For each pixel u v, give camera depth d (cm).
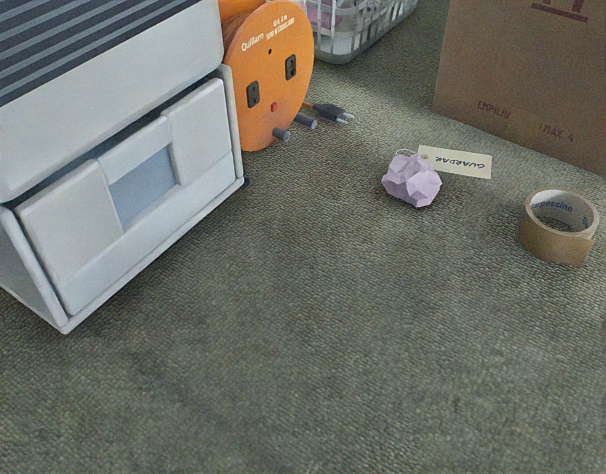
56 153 49.5
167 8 53.0
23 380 59.8
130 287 68.4
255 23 69.6
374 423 56.2
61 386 59.3
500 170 83.1
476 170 83.1
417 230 74.7
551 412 56.8
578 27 72.1
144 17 51.3
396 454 54.0
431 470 52.9
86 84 49.2
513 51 79.2
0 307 66.5
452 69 86.8
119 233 60.3
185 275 69.7
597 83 74.7
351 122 91.8
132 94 54.0
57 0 43.8
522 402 57.6
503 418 56.4
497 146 87.1
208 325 64.5
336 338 63.1
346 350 62.1
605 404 57.4
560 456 53.8
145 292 67.9
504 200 78.6
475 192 79.8
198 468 53.3
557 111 80.3
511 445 54.5
